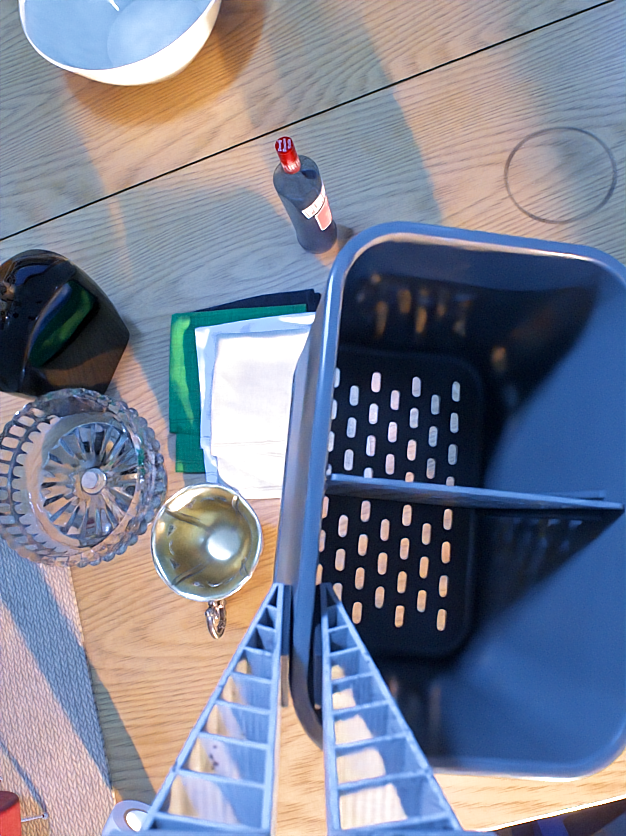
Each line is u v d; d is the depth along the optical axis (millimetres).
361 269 201
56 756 600
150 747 588
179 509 544
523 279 205
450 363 303
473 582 289
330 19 696
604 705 179
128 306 678
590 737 176
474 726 191
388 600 286
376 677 148
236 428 613
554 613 215
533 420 247
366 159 656
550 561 221
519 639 238
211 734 131
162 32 729
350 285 212
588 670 190
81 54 711
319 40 693
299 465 211
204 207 682
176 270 675
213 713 139
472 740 179
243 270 659
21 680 620
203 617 601
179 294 669
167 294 672
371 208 644
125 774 588
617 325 195
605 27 632
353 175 655
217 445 613
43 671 617
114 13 743
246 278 657
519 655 236
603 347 202
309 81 686
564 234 601
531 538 238
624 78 618
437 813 113
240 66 707
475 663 262
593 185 604
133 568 623
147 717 594
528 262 192
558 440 225
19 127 752
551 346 236
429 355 302
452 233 183
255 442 609
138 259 686
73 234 709
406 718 193
